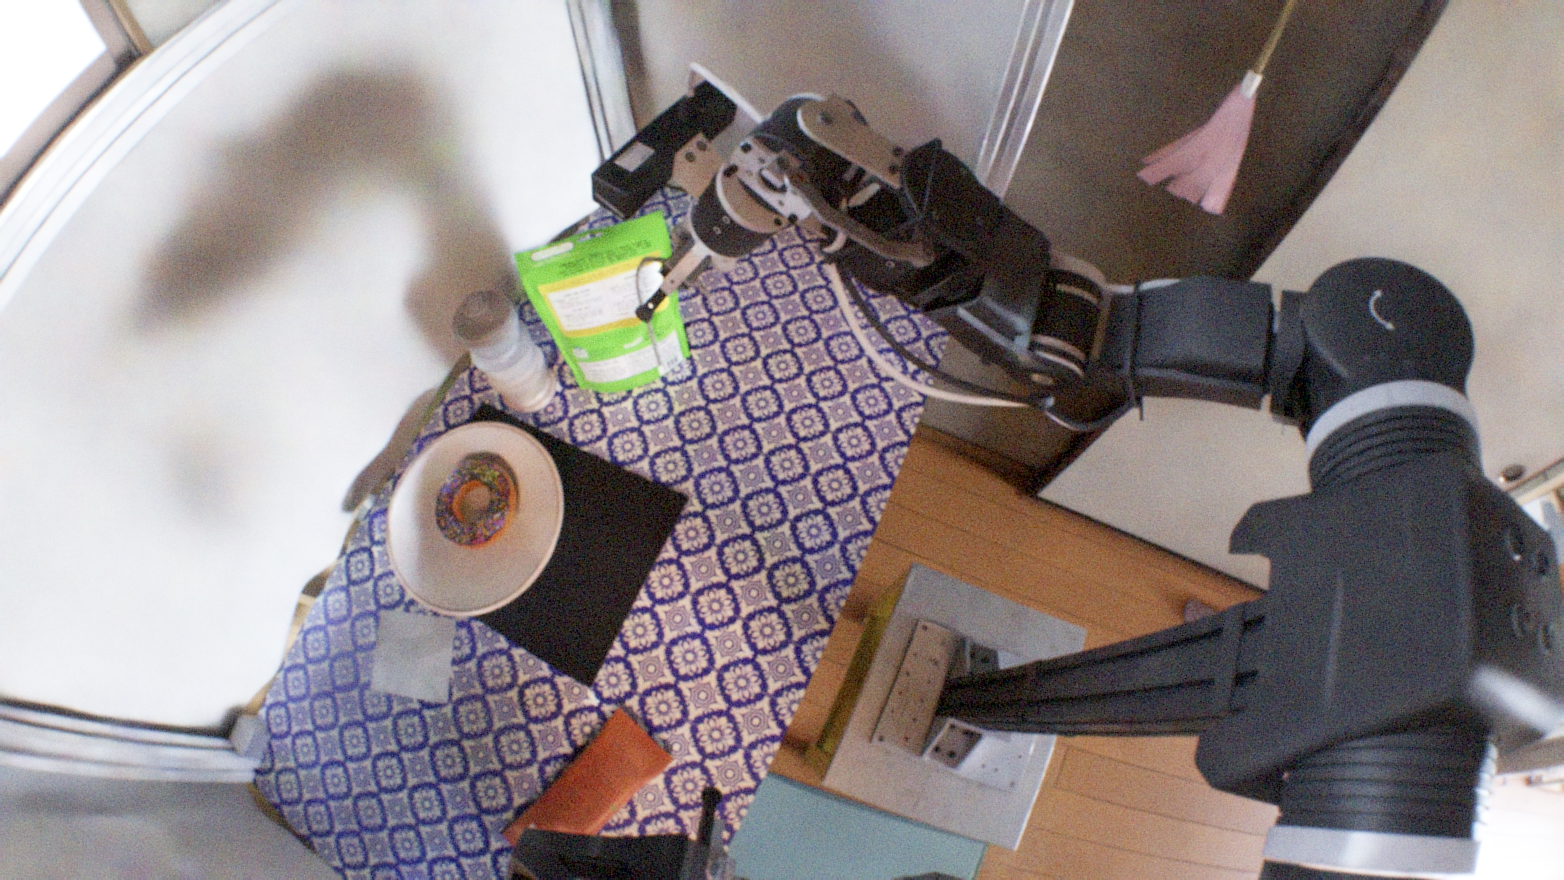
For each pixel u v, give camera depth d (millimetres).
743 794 501
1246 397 261
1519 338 364
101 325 263
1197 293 272
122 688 323
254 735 464
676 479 658
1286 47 399
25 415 209
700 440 681
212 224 333
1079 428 362
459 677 548
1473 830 64
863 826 1053
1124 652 352
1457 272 394
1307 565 179
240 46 256
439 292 651
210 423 399
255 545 493
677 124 338
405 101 474
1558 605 76
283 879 353
